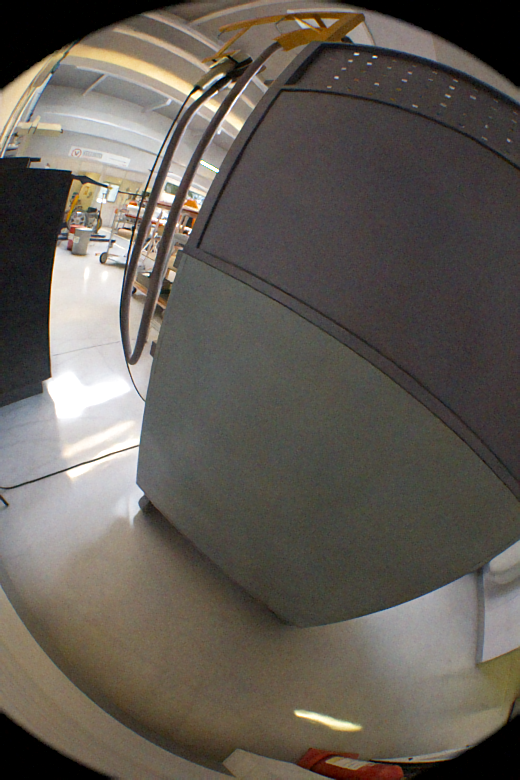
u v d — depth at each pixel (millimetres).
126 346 820
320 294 302
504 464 221
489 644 540
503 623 588
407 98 113
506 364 197
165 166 464
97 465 912
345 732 272
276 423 393
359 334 292
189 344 443
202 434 498
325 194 247
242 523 527
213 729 261
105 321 1805
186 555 810
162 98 2434
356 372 304
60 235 3046
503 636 491
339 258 273
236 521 537
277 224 296
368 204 227
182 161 5338
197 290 396
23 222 444
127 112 2672
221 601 713
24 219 439
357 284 273
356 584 410
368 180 212
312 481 391
